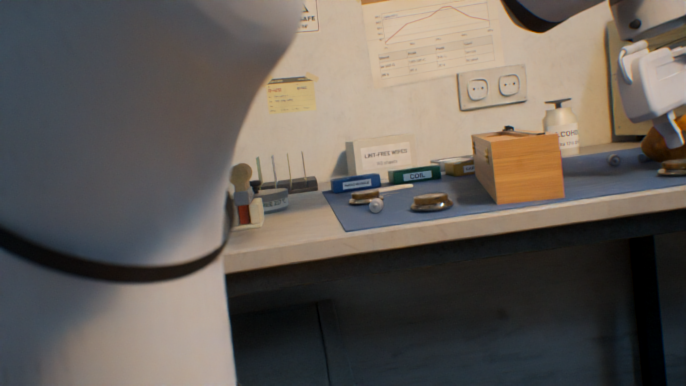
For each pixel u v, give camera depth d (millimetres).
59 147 203
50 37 188
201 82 202
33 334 224
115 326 229
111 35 184
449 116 1317
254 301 1394
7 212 212
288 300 1401
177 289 243
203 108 212
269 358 950
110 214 218
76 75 192
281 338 1036
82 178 209
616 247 1461
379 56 1289
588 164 946
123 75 192
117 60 189
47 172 206
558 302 1461
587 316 1470
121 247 224
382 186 1024
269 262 593
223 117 224
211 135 226
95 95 195
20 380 227
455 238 608
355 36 1283
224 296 282
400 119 1308
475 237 611
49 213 212
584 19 1324
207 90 206
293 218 775
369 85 1295
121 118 201
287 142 1290
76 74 192
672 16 719
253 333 1084
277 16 206
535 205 628
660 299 1483
